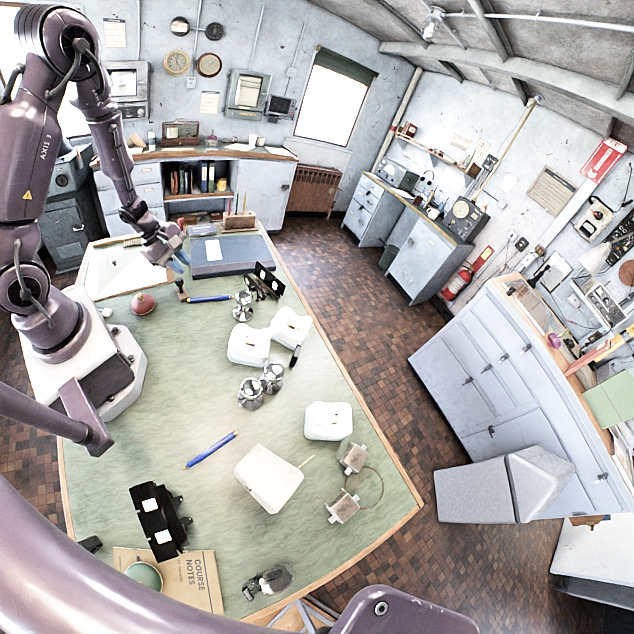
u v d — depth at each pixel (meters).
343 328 1.864
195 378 0.472
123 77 0.783
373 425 0.527
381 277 2.517
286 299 0.708
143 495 0.251
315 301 1.965
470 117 1.487
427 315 2.343
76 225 1.149
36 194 0.130
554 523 1.043
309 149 2.161
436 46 0.965
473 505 0.860
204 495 0.330
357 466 0.425
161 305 0.557
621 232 0.753
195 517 0.297
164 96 1.114
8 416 0.081
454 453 1.392
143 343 0.475
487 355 1.173
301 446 0.451
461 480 1.013
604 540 0.607
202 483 0.343
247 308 0.590
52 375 0.216
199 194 1.651
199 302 0.604
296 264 2.212
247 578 0.247
